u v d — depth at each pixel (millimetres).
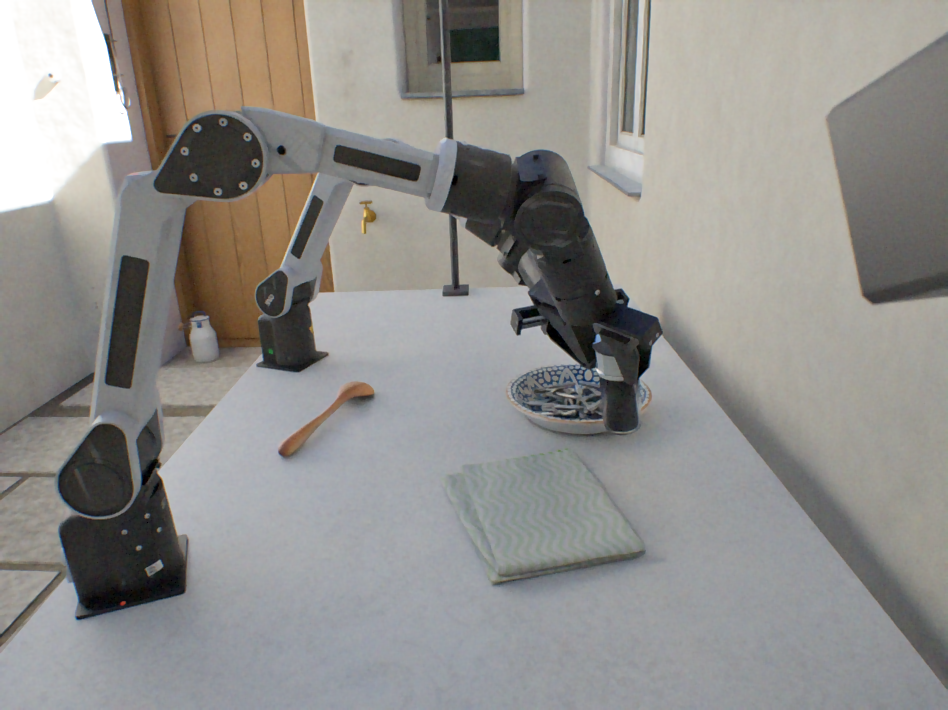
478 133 2631
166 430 2475
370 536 639
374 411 909
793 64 785
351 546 625
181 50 2989
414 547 621
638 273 1754
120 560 548
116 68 2805
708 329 1148
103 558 546
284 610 545
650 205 1593
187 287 3362
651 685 461
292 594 564
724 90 1038
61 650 507
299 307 1055
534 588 561
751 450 771
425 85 2755
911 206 75
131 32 2876
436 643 506
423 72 2764
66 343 2916
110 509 518
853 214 84
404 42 2689
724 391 1066
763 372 900
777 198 843
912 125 74
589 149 2629
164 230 472
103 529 537
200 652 503
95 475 505
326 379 1025
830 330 709
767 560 583
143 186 458
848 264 668
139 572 556
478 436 829
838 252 688
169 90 3056
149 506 550
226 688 470
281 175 3175
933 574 534
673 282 1385
